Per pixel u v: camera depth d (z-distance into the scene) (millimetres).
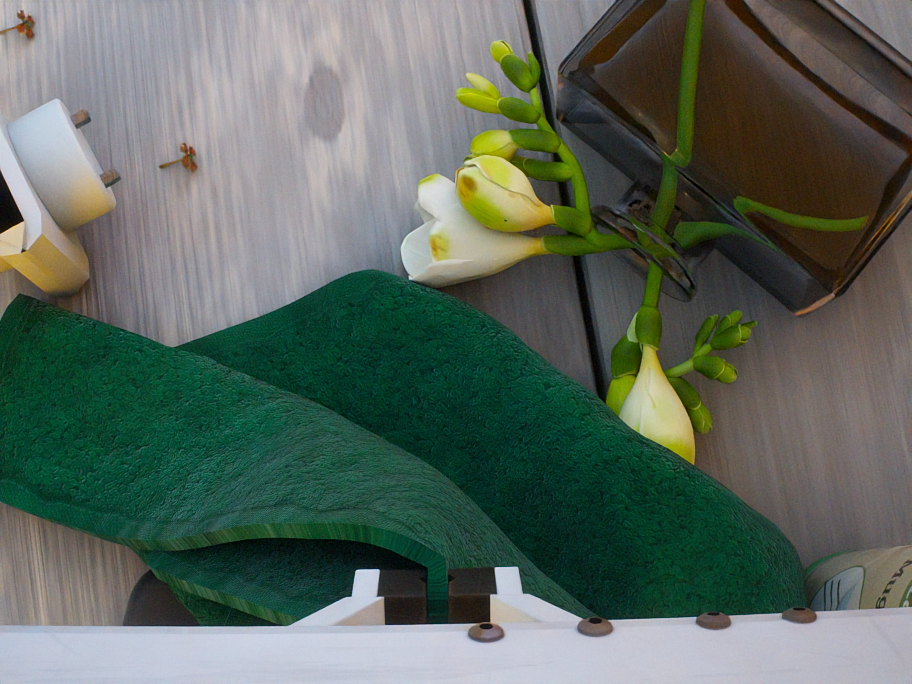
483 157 348
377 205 389
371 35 400
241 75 397
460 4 402
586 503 332
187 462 344
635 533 325
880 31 402
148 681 189
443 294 361
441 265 359
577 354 381
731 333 356
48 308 366
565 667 193
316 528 278
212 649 200
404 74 397
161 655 198
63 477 351
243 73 397
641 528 325
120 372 360
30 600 365
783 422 377
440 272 360
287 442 331
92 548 368
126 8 401
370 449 320
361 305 363
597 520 331
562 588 317
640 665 193
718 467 374
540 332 382
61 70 397
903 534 371
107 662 196
